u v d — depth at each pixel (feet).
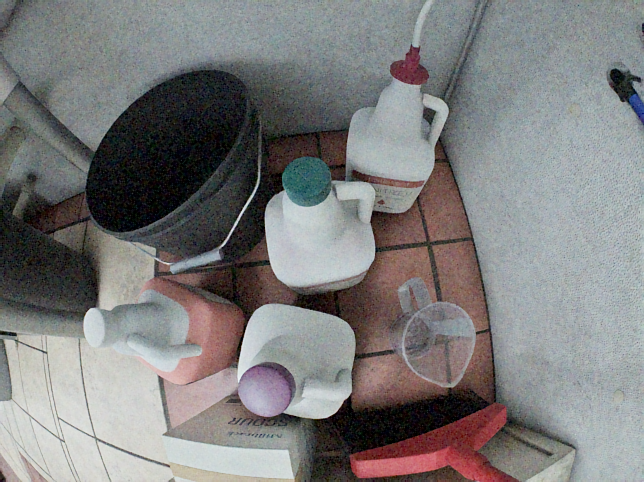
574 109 0.592
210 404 1.404
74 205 1.934
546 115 0.773
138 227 1.272
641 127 0.302
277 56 1.237
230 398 1.347
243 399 0.561
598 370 0.551
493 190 1.351
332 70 1.394
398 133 1.118
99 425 1.273
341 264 1.084
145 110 1.164
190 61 1.118
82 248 1.778
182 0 0.718
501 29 0.807
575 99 0.573
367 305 1.579
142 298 1.020
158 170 1.523
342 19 1.031
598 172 0.569
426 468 0.727
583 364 0.649
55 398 1.291
